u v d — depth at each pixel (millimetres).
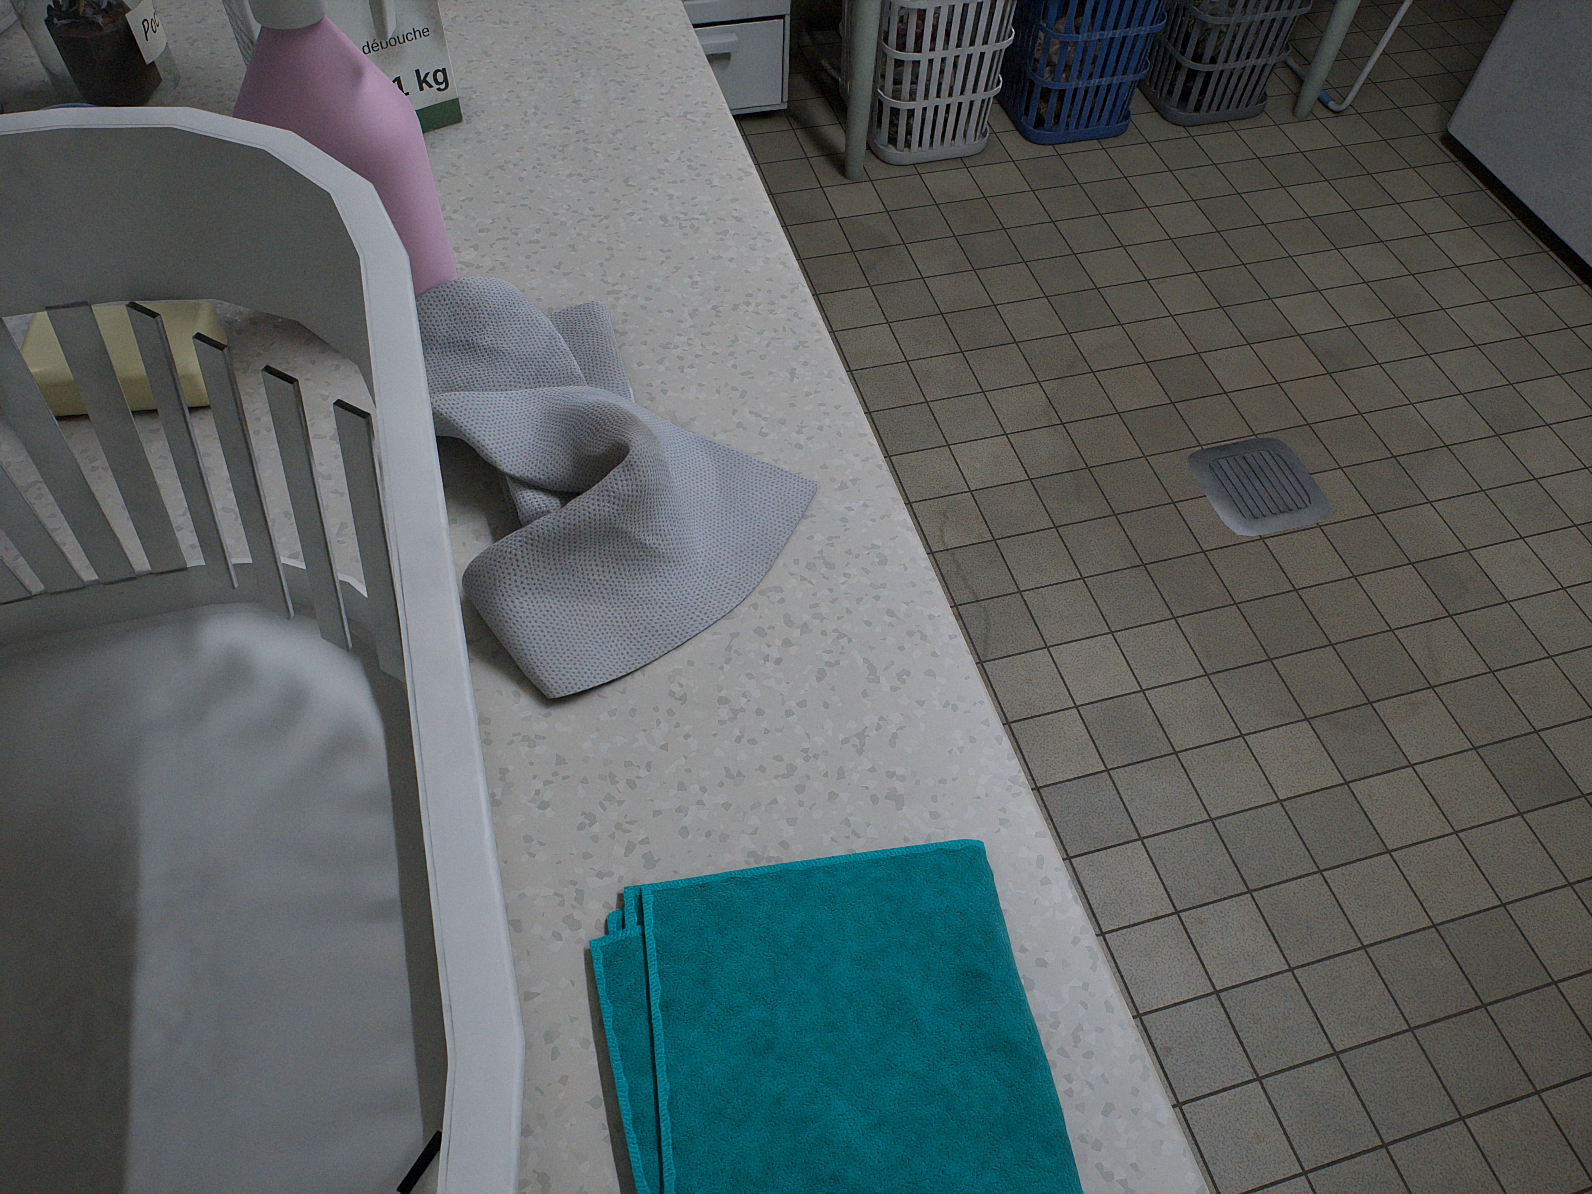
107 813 468
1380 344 2046
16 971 430
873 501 589
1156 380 1966
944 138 2270
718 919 448
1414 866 1463
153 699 499
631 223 711
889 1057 420
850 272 2096
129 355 583
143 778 477
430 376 618
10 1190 388
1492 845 1485
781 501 584
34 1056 413
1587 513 1831
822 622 543
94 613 512
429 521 287
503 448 555
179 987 429
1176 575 1721
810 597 551
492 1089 211
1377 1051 1327
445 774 247
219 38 812
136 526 487
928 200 2233
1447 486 1852
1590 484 1869
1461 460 1887
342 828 468
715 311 668
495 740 499
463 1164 203
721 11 2143
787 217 2182
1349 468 1865
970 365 1967
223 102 767
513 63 810
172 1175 393
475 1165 203
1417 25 2716
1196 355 2007
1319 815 1499
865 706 518
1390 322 2082
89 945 436
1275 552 1755
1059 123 2318
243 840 464
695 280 683
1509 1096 1304
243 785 477
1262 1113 1282
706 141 766
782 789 492
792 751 503
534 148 752
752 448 606
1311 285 2134
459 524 568
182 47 803
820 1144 401
